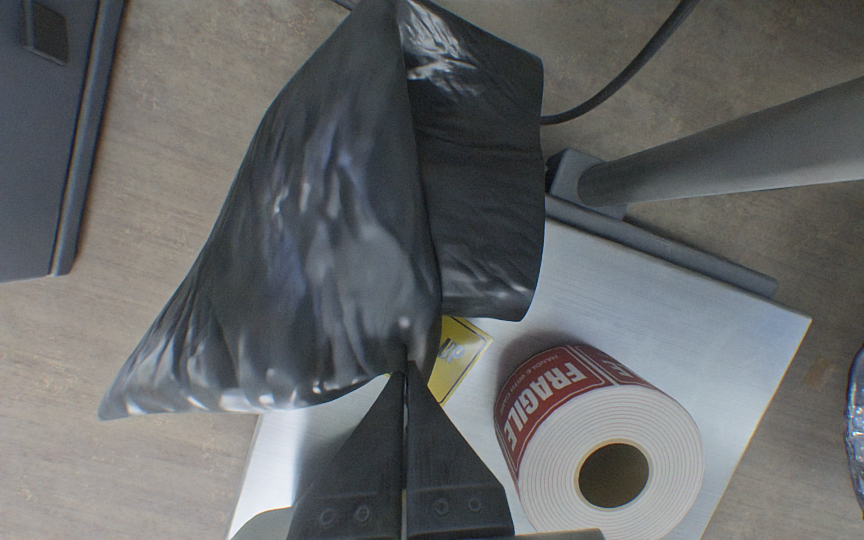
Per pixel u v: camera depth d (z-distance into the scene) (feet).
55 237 0.734
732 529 1.067
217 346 0.535
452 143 0.669
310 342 0.505
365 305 0.508
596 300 0.640
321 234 0.536
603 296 0.639
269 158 0.579
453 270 0.558
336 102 0.527
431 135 0.662
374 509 0.318
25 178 0.637
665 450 0.504
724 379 0.686
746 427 0.708
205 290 0.600
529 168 0.646
